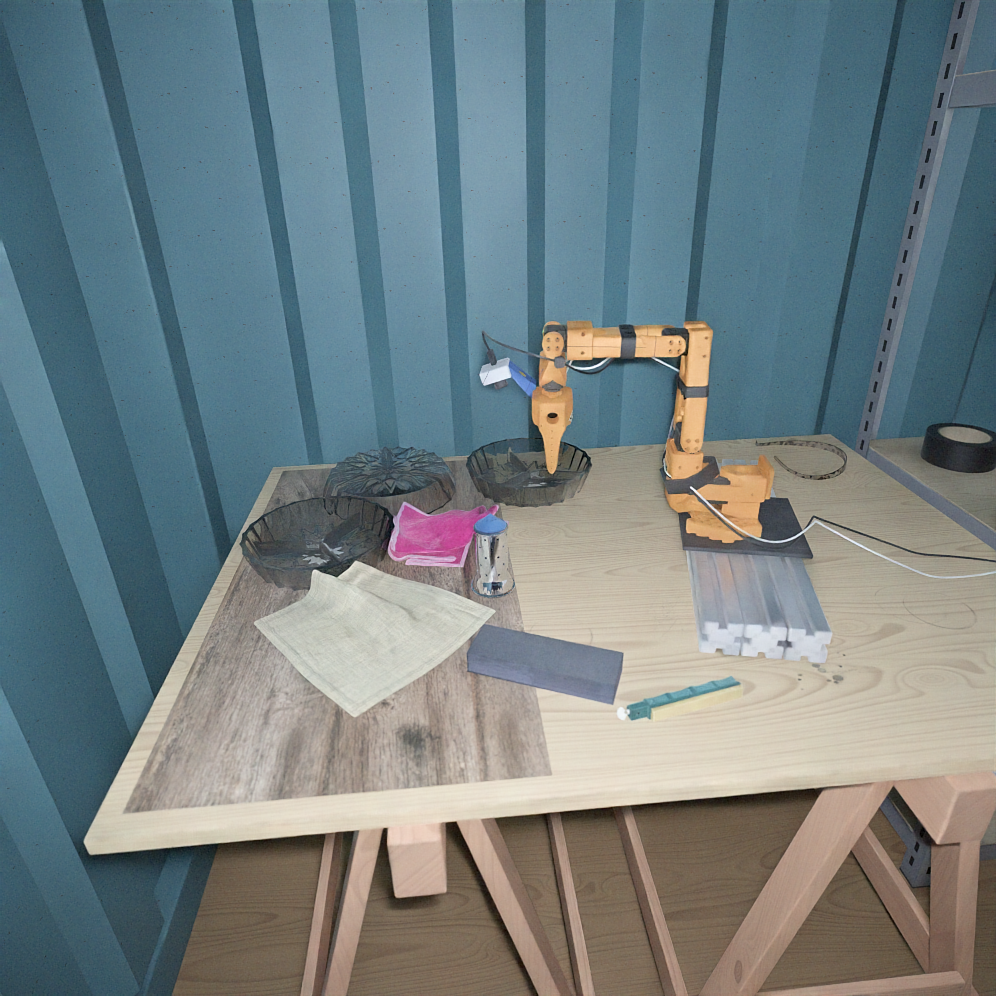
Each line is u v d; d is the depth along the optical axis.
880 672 0.682
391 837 0.553
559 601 0.804
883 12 1.016
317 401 1.208
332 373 1.188
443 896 1.246
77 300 1.043
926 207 1.130
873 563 0.857
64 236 1.018
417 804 0.559
